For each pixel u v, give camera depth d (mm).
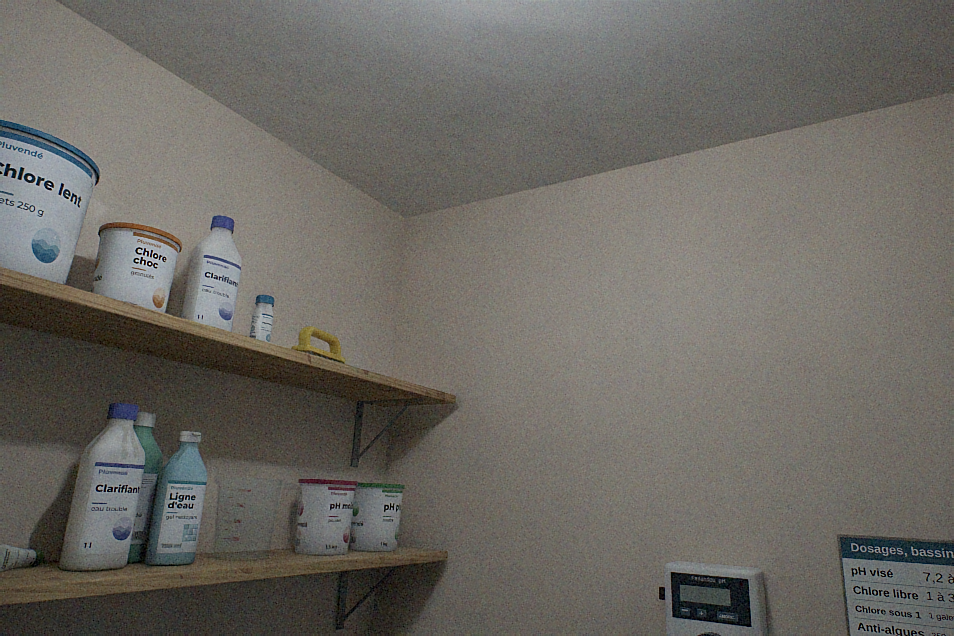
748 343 1355
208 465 1295
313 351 1339
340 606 1552
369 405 1733
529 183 1720
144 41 1232
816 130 1396
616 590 1364
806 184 1378
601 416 1480
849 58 1197
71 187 920
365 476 1689
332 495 1349
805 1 1068
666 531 1342
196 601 1241
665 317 1463
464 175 1692
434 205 1873
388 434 1785
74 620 1053
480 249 1786
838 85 1274
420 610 1592
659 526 1352
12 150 861
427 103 1389
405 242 1940
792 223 1372
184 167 1324
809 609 1179
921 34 1130
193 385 1286
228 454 1338
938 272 1212
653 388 1435
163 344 1109
